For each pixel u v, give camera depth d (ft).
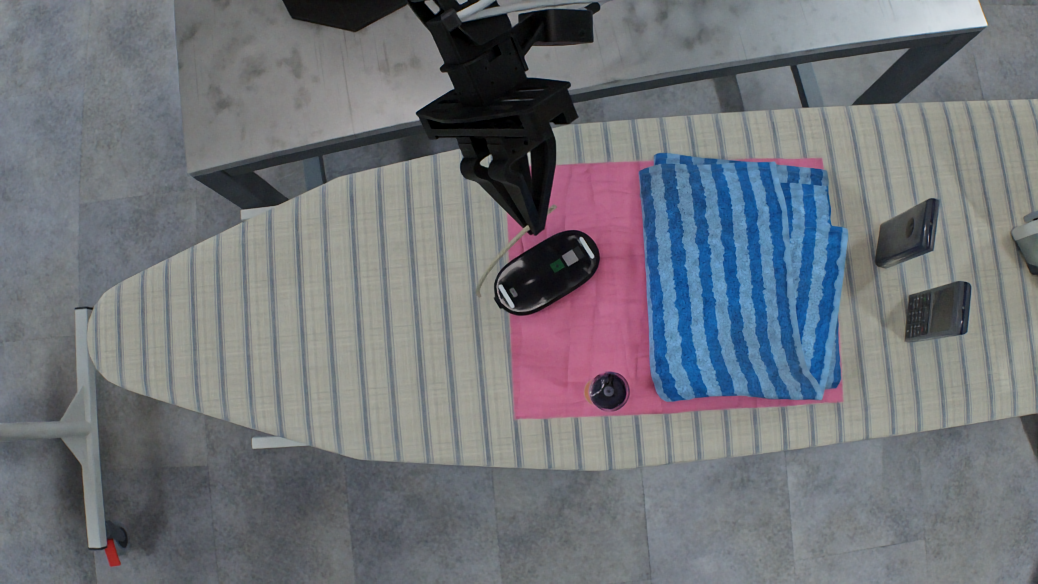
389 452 2.670
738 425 2.657
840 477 5.424
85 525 5.451
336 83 3.105
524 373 2.688
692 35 3.109
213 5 3.164
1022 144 2.772
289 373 2.703
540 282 2.648
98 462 5.146
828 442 2.655
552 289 2.642
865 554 5.347
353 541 5.421
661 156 2.747
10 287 5.700
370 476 5.480
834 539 5.366
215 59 3.130
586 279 2.645
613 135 2.799
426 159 2.804
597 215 2.754
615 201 2.760
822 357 2.605
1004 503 5.367
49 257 5.725
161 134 5.836
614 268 2.729
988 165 2.763
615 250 2.737
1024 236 2.623
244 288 2.744
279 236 2.766
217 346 2.719
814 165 2.767
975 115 2.793
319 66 3.116
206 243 2.777
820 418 2.655
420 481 5.471
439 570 5.388
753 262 2.623
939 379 2.663
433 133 2.113
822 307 2.630
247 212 2.901
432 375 2.695
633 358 2.688
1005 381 2.657
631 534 5.400
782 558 5.357
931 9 3.116
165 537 5.436
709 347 2.579
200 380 2.704
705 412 2.664
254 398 2.693
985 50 5.831
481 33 1.816
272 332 2.722
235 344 2.719
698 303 2.590
